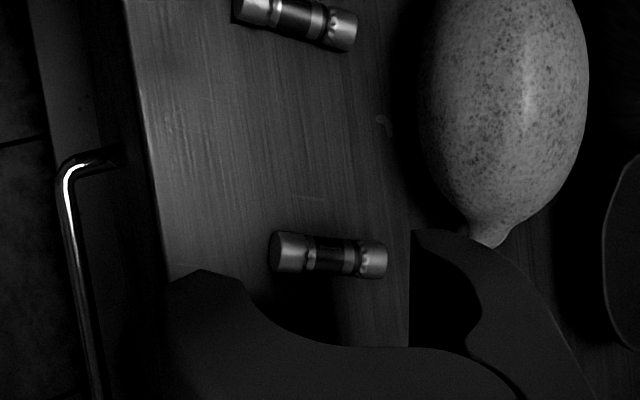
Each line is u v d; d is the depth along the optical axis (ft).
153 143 0.812
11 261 3.095
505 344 0.475
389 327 0.993
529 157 0.832
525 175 0.842
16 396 3.125
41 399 3.179
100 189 2.998
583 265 1.100
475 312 0.535
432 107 0.873
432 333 0.644
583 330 1.203
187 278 0.641
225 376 0.455
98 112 1.295
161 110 0.815
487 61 0.821
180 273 0.834
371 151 0.967
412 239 0.711
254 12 0.829
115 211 1.319
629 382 1.271
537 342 0.476
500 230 0.907
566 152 0.851
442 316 0.620
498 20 0.821
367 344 0.975
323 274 0.935
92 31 1.199
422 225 1.017
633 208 1.092
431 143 0.891
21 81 3.090
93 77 1.276
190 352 0.486
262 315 0.523
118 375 3.065
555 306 1.165
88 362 1.118
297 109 0.906
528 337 0.481
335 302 0.946
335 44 0.896
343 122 0.942
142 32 0.801
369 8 0.957
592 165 1.199
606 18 0.996
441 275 0.612
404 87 0.991
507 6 0.822
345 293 0.953
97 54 1.194
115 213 1.323
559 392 0.429
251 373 0.456
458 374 0.448
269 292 0.895
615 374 1.250
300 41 0.905
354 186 0.955
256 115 0.877
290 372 0.456
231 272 0.867
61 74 2.902
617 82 0.995
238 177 0.867
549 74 0.820
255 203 0.880
